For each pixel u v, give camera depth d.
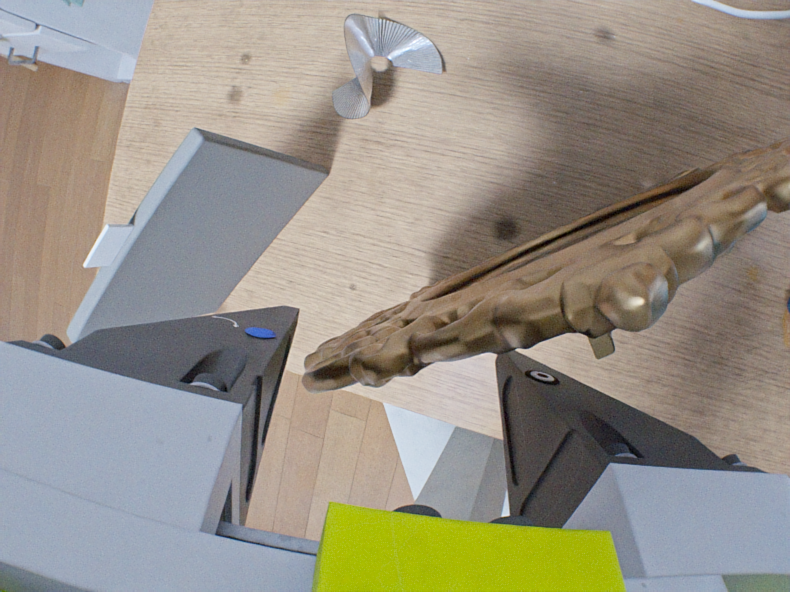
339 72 0.310
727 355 0.257
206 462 0.056
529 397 0.107
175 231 0.233
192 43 0.341
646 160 0.262
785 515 0.064
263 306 0.342
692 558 0.056
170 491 0.052
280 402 1.199
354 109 0.291
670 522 0.061
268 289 0.340
